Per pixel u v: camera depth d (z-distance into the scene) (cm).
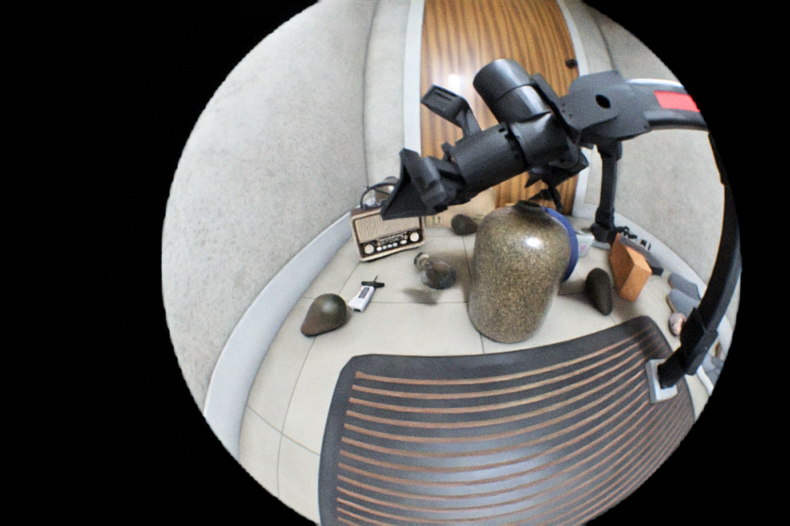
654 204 47.5
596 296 29.8
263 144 16.3
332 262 47.1
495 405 17.9
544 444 12.0
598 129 8.1
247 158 13.4
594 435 10.4
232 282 14.1
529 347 25.4
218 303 10.1
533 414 16.0
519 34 30.7
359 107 52.2
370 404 17.3
